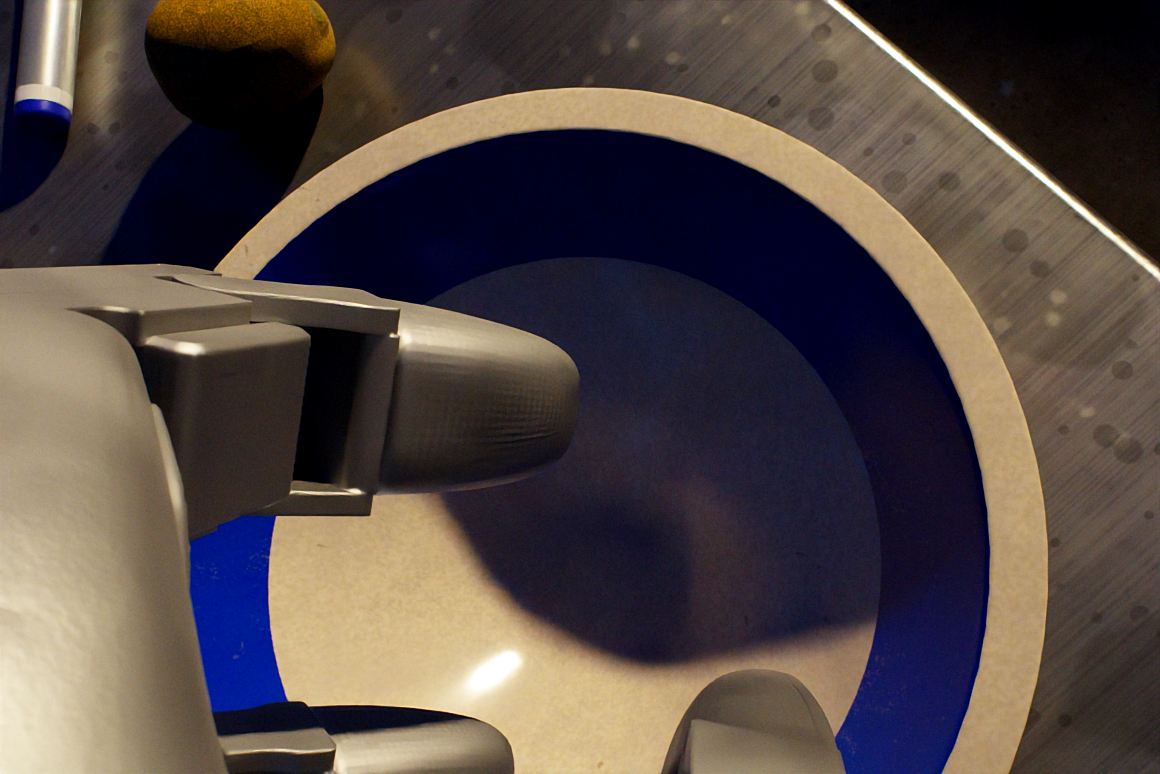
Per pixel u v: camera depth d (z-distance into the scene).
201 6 0.331
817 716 0.127
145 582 0.069
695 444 0.289
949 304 0.233
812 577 0.264
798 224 0.250
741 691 0.132
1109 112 1.164
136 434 0.082
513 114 0.270
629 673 0.291
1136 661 0.273
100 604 0.065
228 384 0.125
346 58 0.372
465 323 0.162
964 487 0.229
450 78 0.360
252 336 0.129
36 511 0.068
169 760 0.061
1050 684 0.277
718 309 0.274
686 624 0.290
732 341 0.275
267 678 0.279
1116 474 0.283
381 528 0.299
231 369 0.124
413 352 0.152
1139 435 0.284
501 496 0.307
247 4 0.331
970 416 0.227
